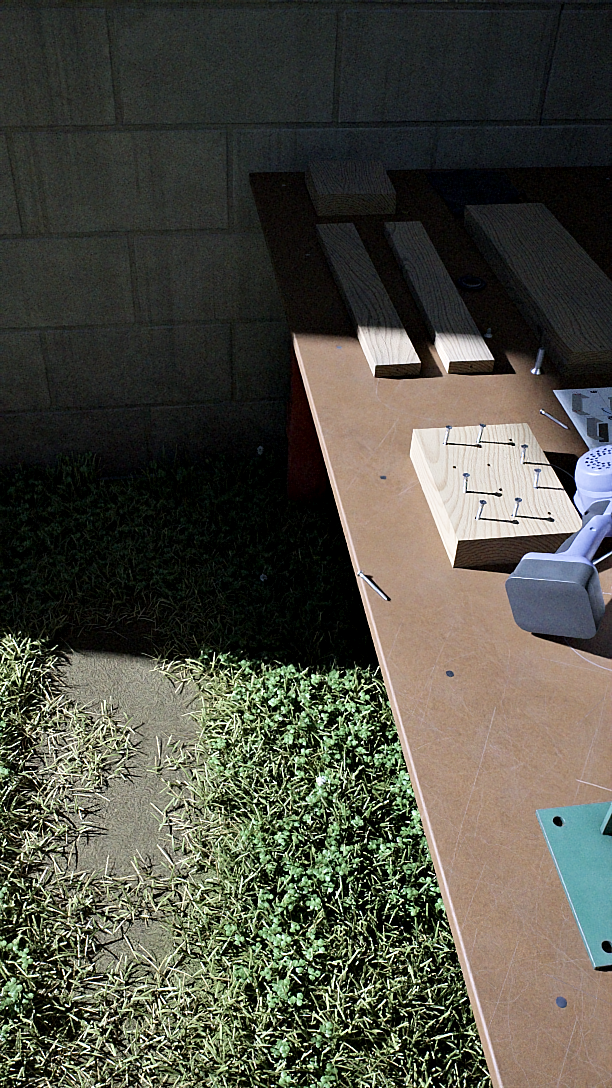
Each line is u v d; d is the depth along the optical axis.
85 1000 1.364
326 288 1.456
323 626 1.938
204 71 1.709
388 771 1.641
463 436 1.103
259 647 1.855
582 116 1.863
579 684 0.874
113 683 1.806
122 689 1.796
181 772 1.661
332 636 1.918
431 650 0.900
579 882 0.720
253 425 2.237
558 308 1.351
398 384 1.255
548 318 1.328
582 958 0.680
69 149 1.764
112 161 1.790
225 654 1.813
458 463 1.062
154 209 1.862
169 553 2.058
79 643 1.880
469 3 1.700
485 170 1.860
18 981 1.367
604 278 1.430
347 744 1.668
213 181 1.842
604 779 0.797
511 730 0.832
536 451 1.085
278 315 2.056
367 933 1.414
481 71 1.779
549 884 0.723
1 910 1.461
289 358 2.131
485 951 0.682
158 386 2.129
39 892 1.485
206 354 2.092
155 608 1.933
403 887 1.474
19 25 1.618
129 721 1.727
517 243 1.514
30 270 1.907
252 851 1.533
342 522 1.053
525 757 0.811
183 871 1.520
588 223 1.681
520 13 1.721
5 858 1.527
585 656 0.901
